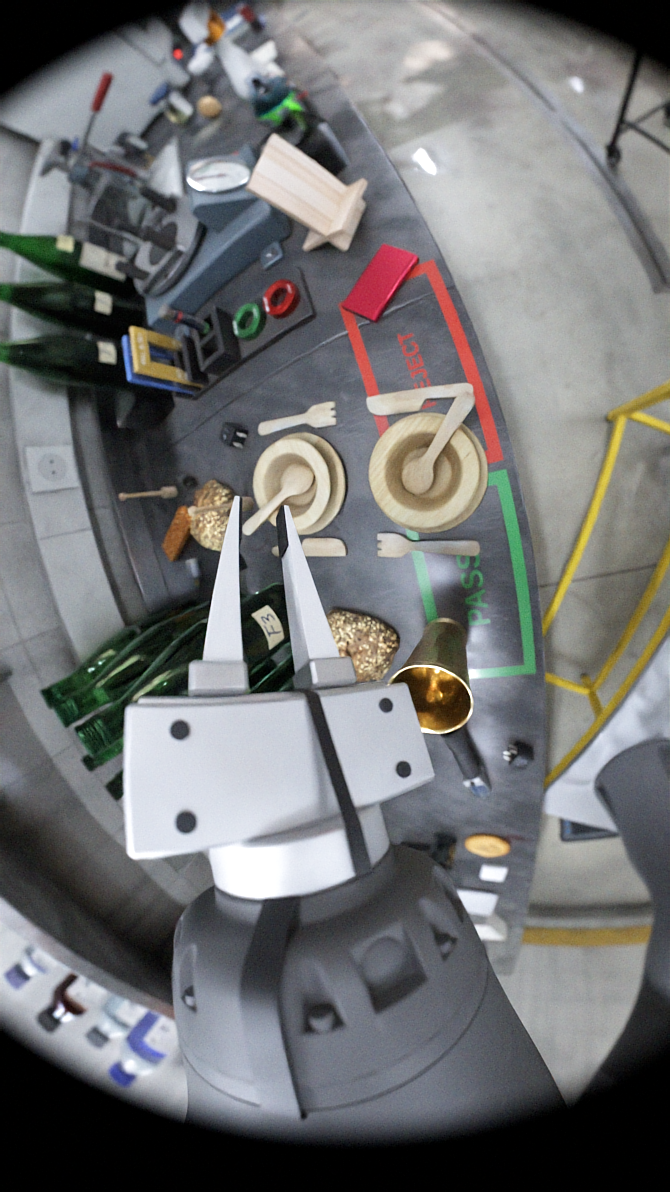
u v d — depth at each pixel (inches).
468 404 9.14
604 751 17.10
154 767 2.39
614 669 39.94
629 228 21.01
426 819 18.19
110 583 19.02
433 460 10.92
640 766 14.49
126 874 12.90
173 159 11.33
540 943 48.25
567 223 24.78
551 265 28.46
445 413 11.33
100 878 11.30
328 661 4.66
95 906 9.94
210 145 10.39
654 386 27.97
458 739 13.79
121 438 20.27
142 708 2.68
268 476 14.21
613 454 29.75
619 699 16.70
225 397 15.50
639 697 15.29
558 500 38.50
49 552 13.95
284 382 13.80
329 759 3.17
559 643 43.28
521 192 25.30
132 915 11.54
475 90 18.00
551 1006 28.41
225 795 2.56
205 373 14.86
